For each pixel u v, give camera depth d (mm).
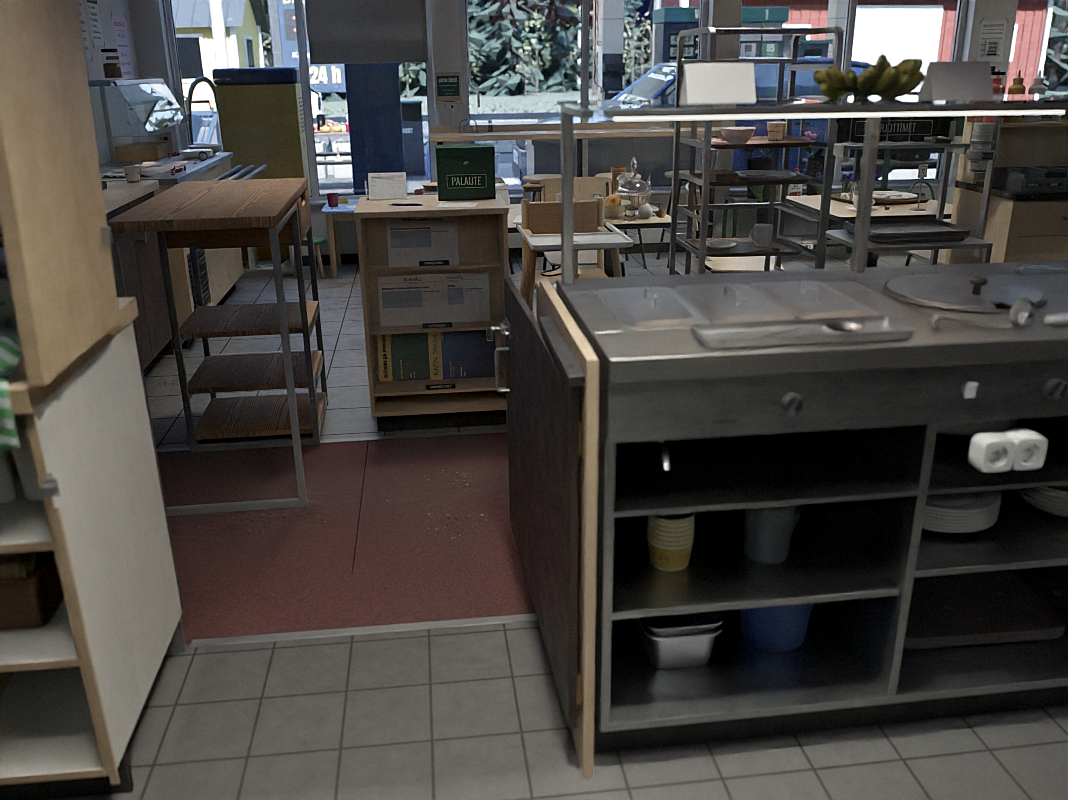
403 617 2475
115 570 1864
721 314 1819
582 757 1894
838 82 1943
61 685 2027
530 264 3695
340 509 3086
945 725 2038
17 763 1796
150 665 2050
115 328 1932
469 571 2697
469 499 3145
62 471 1625
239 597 2578
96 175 1744
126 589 1923
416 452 3534
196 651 2340
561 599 1871
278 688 2196
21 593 1761
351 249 6912
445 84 6573
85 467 1734
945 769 1911
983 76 2011
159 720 2091
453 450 3548
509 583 2631
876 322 1762
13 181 1381
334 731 2051
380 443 3624
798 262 6787
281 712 2113
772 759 1949
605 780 1899
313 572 2702
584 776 1902
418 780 1906
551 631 2039
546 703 2133
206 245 3322
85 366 1762
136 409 2055
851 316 1756
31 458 1734
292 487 3253
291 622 2459
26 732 1882
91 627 1718
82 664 1696
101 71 5561
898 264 6681
